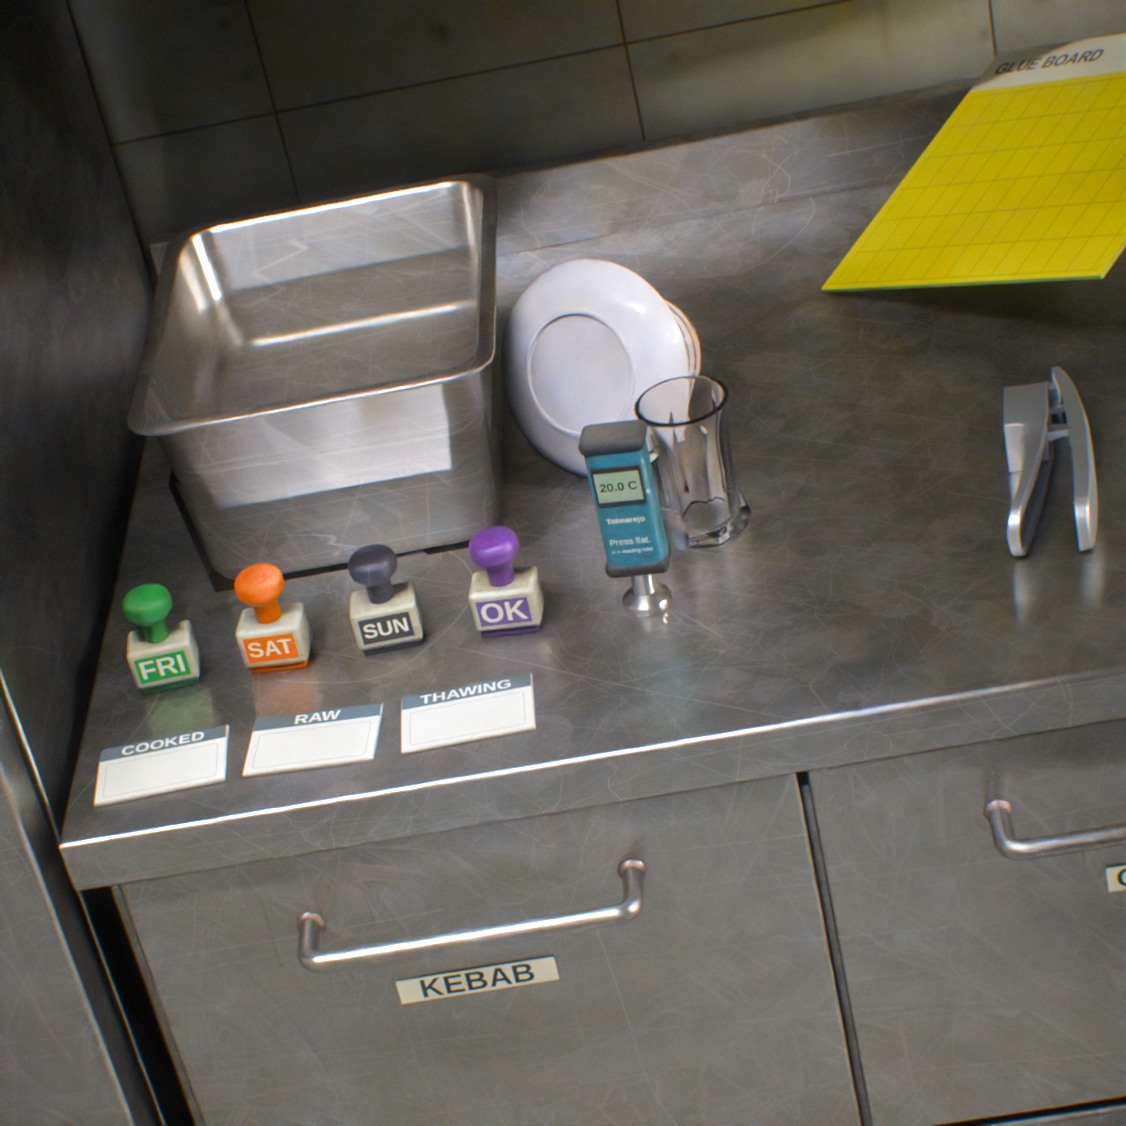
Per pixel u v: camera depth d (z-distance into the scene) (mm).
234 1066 1995
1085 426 1961
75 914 1928
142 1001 2064
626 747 1834
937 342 2174
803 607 1922
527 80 2396
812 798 1866
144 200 2458
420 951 1873
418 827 1864
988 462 2022
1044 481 1968
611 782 1844
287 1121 2023
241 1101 2013
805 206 2404
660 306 2049
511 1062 1992
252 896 1911
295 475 2031
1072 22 2366
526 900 1913
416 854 1891
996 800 1864
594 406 2079
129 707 1992
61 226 2201
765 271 2325
